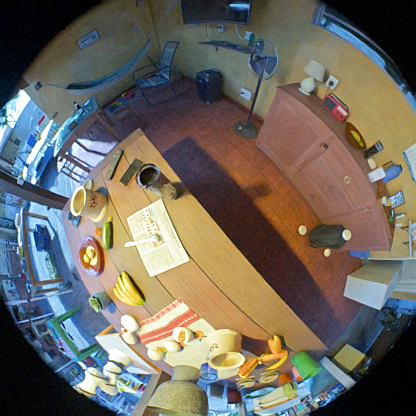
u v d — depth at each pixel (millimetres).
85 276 465
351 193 690
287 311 435
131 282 456
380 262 801
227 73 1254
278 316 432
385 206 442
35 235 955
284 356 307
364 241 688
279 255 1209
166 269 488
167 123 1604
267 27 351
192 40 939
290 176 1301
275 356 317
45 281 627
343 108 500
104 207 541
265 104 1285
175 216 547
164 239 517
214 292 475
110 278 476
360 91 284
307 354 285
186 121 1602
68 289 967
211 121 1594
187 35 861
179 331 392
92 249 487
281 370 295
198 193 1363
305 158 968
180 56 1404
